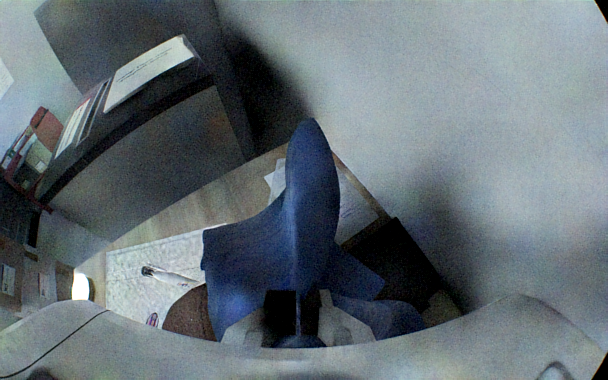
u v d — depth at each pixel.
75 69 0.379
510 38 0.065
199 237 0.328
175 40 0.426
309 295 0.088
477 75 0.110
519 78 0.076
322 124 0.417
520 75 0.074
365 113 0.280
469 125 0.143
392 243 0.298
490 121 0.120
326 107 0.368
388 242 0.299
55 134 0.991
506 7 0.052
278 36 0.363
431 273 0.266
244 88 0.860
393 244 0.297
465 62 0.114
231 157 0.476
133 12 0.389
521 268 0.122
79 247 1.112
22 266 0.426
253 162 0.405
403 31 0.149
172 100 0.292
